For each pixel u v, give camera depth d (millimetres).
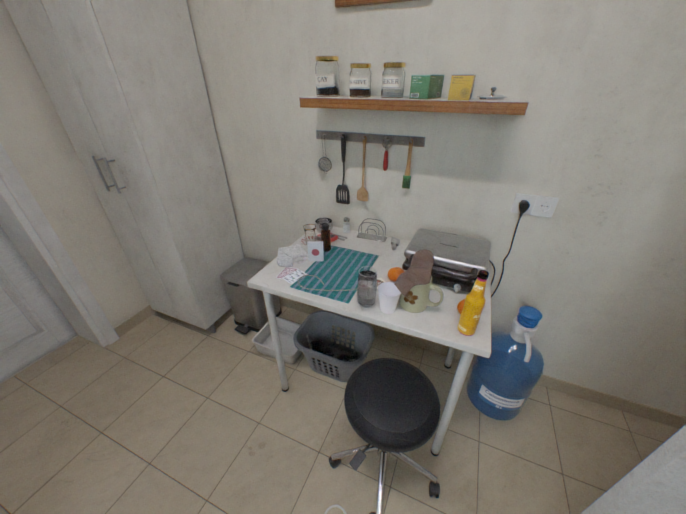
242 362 1712
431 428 922
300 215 1667
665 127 913
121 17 1085
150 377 1626
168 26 1245
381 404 969
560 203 1128
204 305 1772
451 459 1273
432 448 1279
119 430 1380
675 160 941
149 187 1342
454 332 911
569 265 1227
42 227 1410
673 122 901
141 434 1364
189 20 1323
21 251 1533
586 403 1492
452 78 928
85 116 1273
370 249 1358
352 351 1756
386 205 1424
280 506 1133
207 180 1599
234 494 1166
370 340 1544
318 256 1249
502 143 1106
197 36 1378
